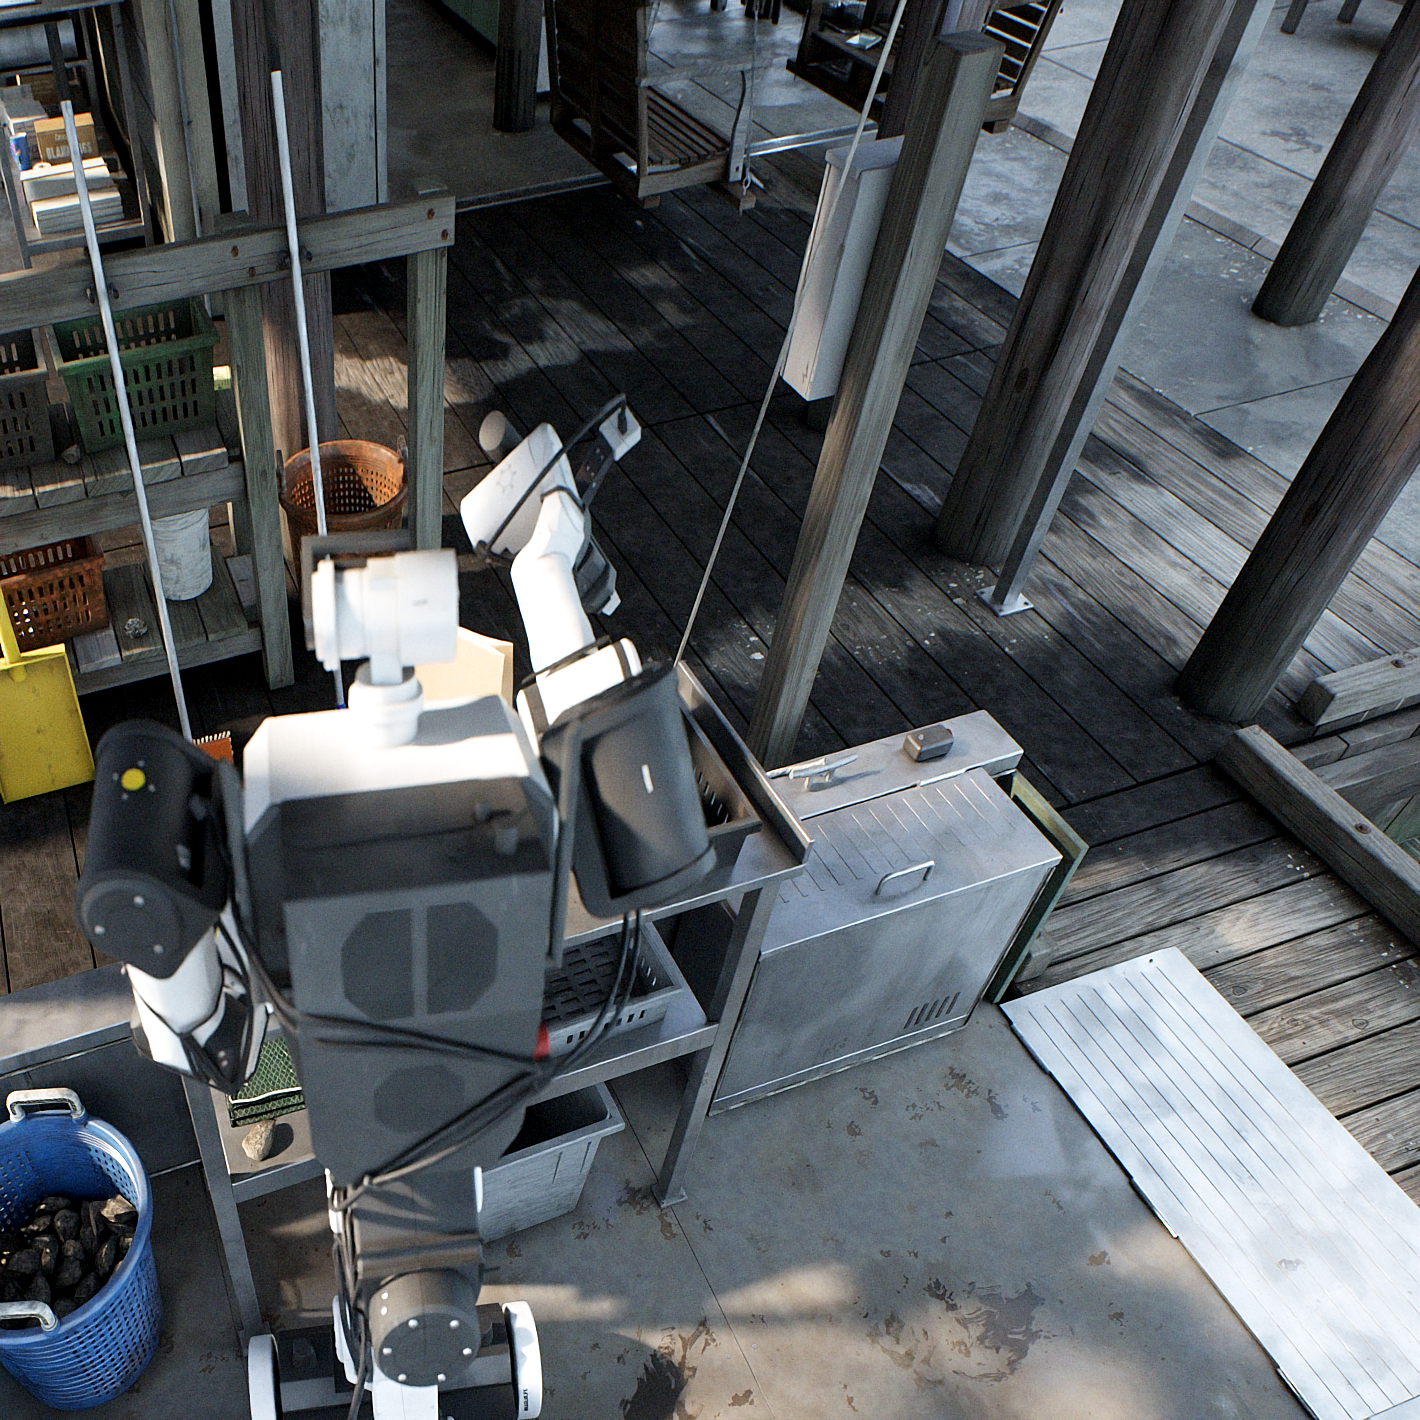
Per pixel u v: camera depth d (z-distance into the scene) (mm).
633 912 1570
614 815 840
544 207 5318
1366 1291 2108
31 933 2787
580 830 849
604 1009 886
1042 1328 2102
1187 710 3077
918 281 1821
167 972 860
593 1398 2062
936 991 2347
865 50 5131
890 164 1766
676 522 3721
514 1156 1989
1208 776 2926
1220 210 4862
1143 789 2909
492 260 4994
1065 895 2713
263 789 796
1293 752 3037
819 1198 2276
